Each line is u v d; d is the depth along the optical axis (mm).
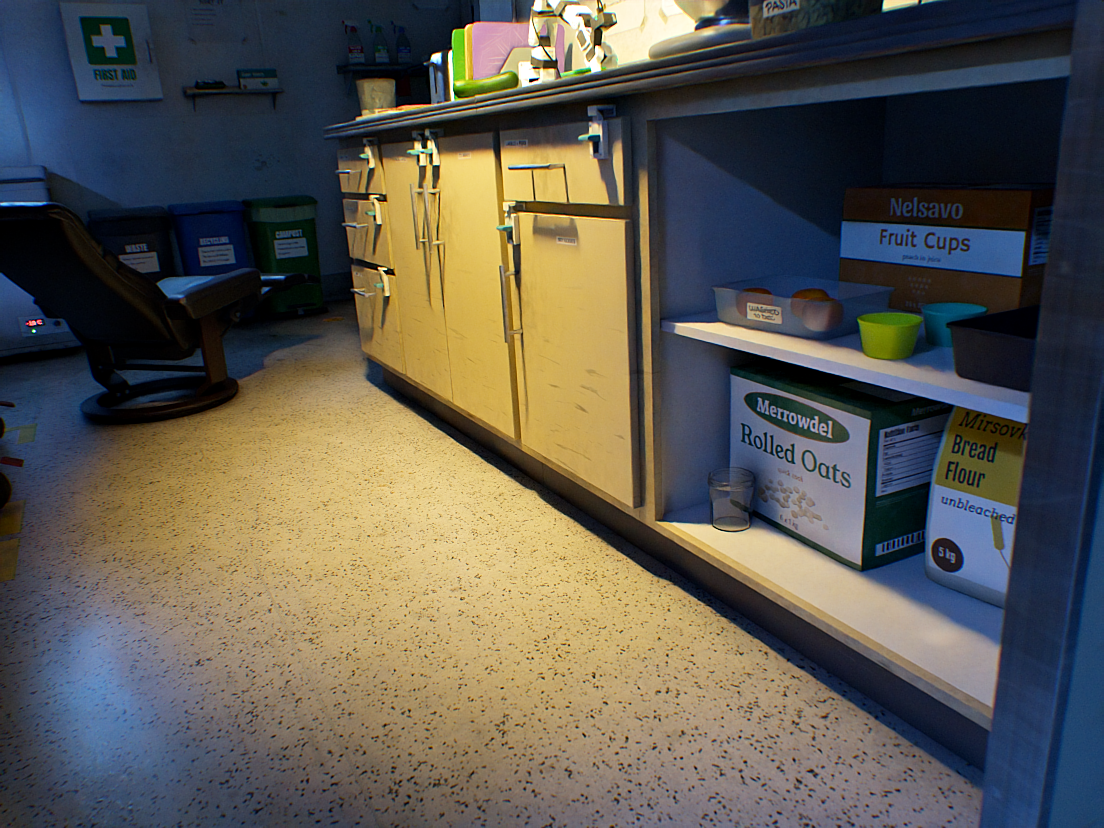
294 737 1223
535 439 1899
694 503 1616
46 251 2479
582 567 1671
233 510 2051
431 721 1240
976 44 845
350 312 4676
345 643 1455
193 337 2862
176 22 4394
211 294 2798
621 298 1474
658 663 1347
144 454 2500
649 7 2204
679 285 1474
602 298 1529
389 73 4667
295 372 3388
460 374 2232
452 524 1901
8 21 4059
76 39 4084
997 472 1171
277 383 3232
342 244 5083
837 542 1362
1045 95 1348
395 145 2329
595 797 1076
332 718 1260
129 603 1634
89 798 1126
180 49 4432
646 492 1562
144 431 2725
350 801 1094
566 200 1574
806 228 1585
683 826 1023
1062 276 491
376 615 1539
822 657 1305
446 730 1219
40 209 2358
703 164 1437
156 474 2328
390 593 1614
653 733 1187
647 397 1497
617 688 1291
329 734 1225
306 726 1245
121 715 1296
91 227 4110
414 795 1098
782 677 1294
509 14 2861
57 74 4203
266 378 3319
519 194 1736
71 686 1377
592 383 1622
